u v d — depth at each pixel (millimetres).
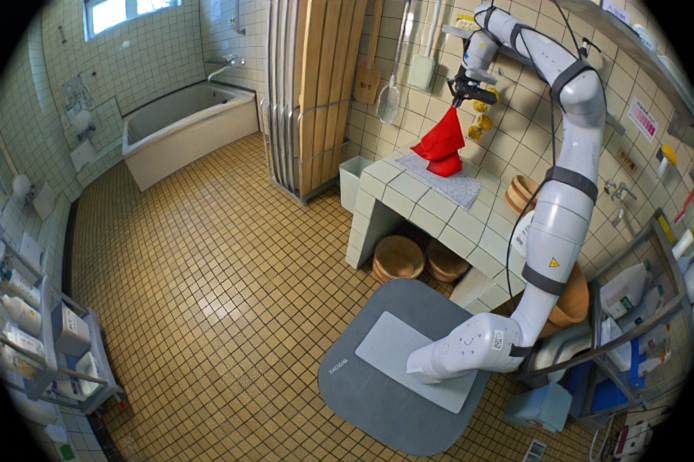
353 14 592
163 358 602
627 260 345
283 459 452
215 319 770
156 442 337
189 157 1411
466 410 394
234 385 614
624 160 267
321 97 826
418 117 832
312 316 843
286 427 543
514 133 584
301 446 500
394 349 507
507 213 588
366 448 511
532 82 428
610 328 325
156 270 853
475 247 496
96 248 830
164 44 1281
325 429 555
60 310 315
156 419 413
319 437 531
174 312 746
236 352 701
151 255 899
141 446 285
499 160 686
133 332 624
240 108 1517
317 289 924
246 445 464
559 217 181
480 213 567
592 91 107
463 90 424
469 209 572
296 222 1153
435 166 678
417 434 361
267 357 711
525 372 625
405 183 610
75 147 949
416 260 997
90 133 1089
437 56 608
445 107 723
